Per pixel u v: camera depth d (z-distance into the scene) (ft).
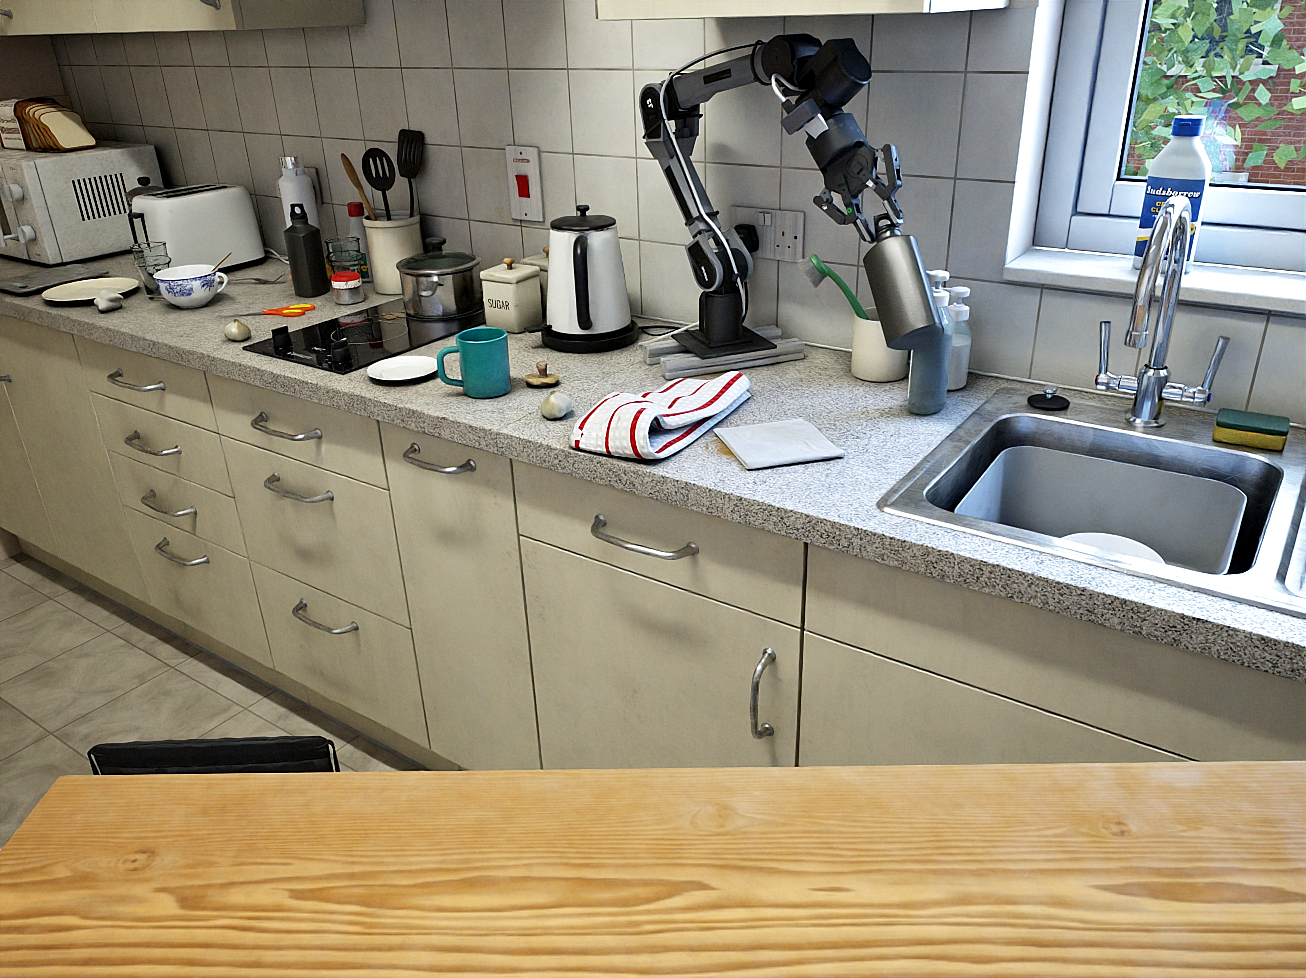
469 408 5.168
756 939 1.901
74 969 1.889
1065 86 5.041
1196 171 4.589
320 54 7.397
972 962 1.840
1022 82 4.748
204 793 2.308
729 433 4.703
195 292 7.013
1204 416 4.767
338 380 5.628
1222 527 4.365
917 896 1.979
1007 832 2.122
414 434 5.394
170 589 7.944
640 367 5.667
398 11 6.809
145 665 8.378
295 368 5.844
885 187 4.637
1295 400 4.588
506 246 7.044
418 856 2.115
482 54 6.534
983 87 4.856
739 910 1.962
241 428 6.403
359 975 1.857
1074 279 4.894
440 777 2.331
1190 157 4.590
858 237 5.512
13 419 8.488
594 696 5.344
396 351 6.012
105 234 8.644
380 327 6.482
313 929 1.954
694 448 4.614
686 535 4.524
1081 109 5.038
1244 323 4.590
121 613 9.127
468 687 6.011
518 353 5.967
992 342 5.299
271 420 6.163
